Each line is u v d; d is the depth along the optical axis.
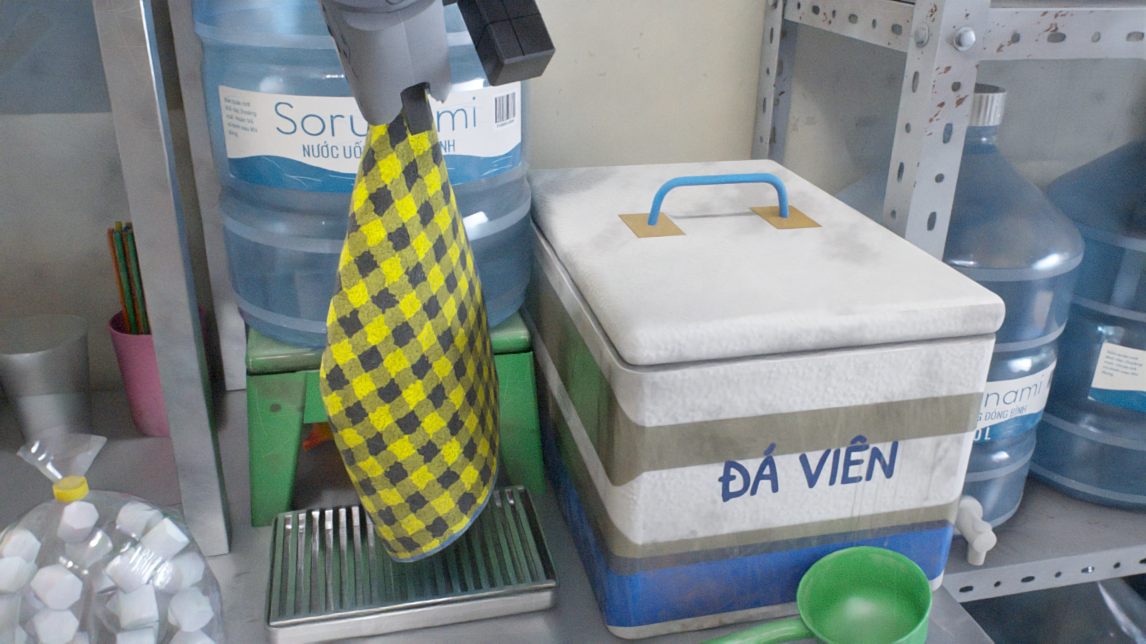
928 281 0.683
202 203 0.957
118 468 0.901
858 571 0.708
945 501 0.718
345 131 0.684
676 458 0.643
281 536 0.772
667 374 0.614
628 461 0.639
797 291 0.660
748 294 0.654
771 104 1.049
